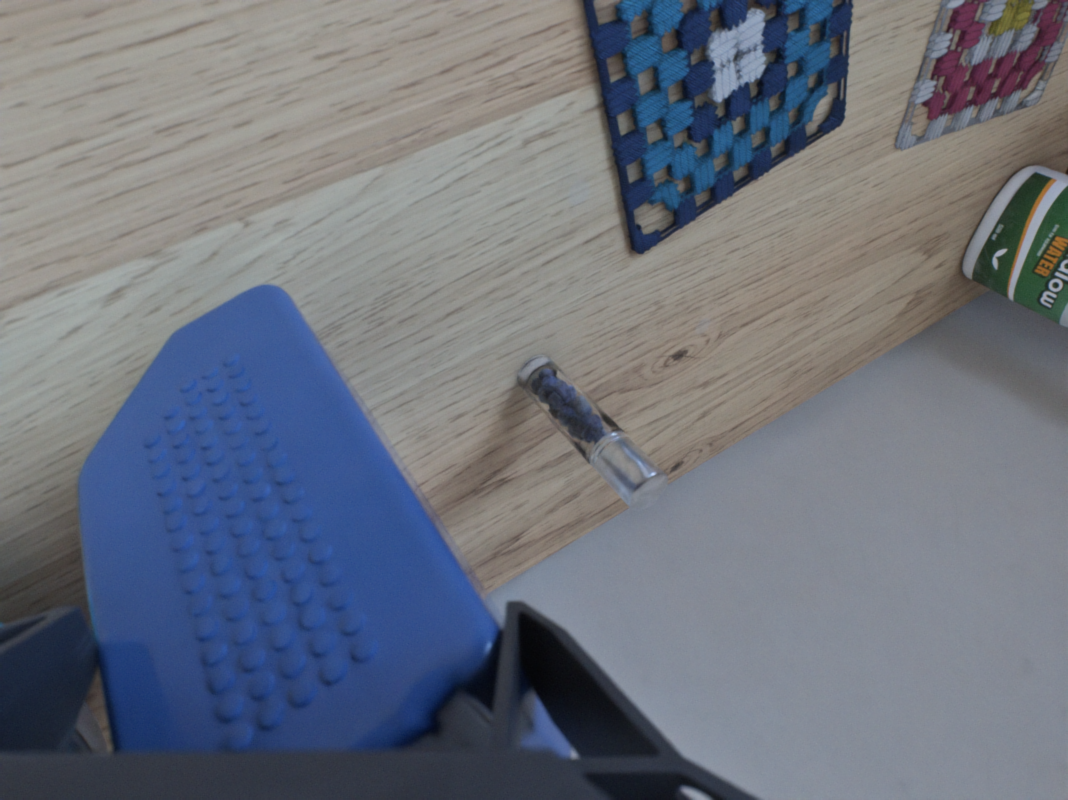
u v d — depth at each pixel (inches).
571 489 16.25
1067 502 17.58
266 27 7.86
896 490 18.40
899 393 20.64
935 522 17.63
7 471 9.18
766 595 16.84
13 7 6.68
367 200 9.64
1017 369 20.73
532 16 9.38
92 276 8.38
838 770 14.12
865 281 17.83
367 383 11.43
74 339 8.68
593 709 4.67
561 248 11.95
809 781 14.05
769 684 15.42
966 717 14.51
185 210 8.50
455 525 14.75
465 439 13.41
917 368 21.22
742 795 3.85
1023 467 18.42
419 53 8.89
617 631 16.67
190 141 8.11
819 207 15.07
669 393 16.11
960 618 15.92
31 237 7.83
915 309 20.19
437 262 10.81
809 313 17.30
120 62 7.35
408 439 12.62
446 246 10.73
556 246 11.86
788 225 14.86
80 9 6.95
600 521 17.75
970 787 13.65
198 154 8.23
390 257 10.33
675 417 16.81
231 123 8.22
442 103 9.41
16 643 4.80
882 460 19.10
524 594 17.62
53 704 5.14
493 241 11.13
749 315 16.00
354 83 8.68
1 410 8.71
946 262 19.54
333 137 8.92
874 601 16.42
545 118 10.36
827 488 18.69
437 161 9.85
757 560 17.50
